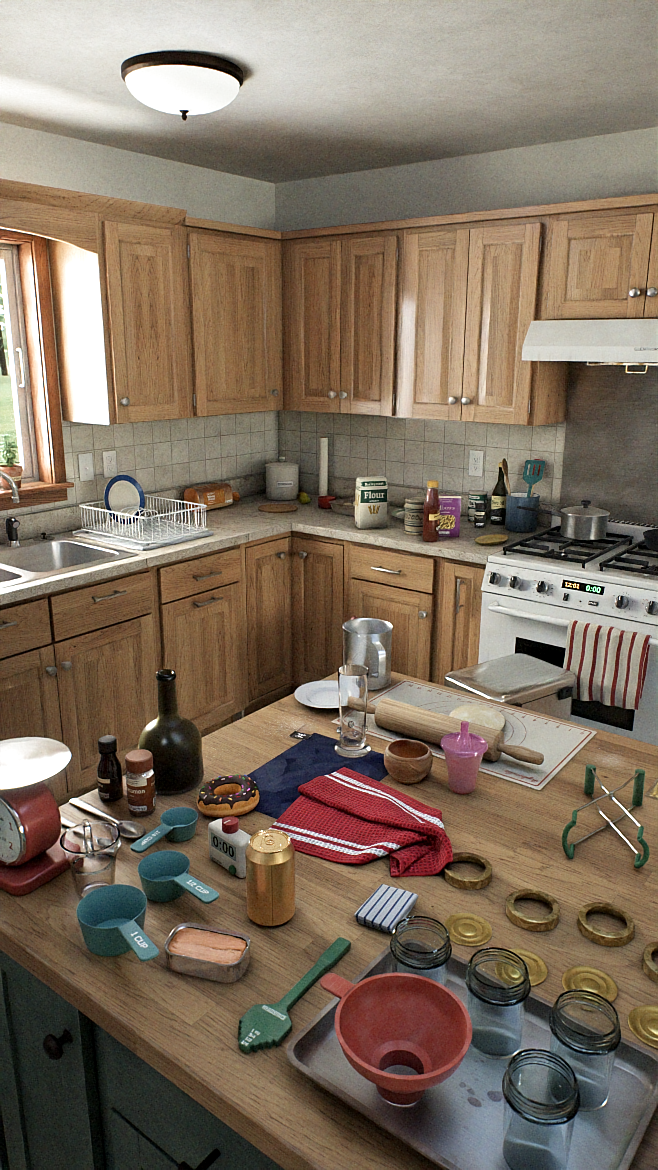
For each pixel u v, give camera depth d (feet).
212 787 4.603
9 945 3.626
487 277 10.530
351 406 12.235
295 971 3.412
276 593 12.366
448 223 10.672
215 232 11.401
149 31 6.961
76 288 10.385
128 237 10.231
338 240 11.825
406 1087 2.607
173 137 10.514
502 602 10.075
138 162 11.394
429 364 11.293
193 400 11.620
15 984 3.970
